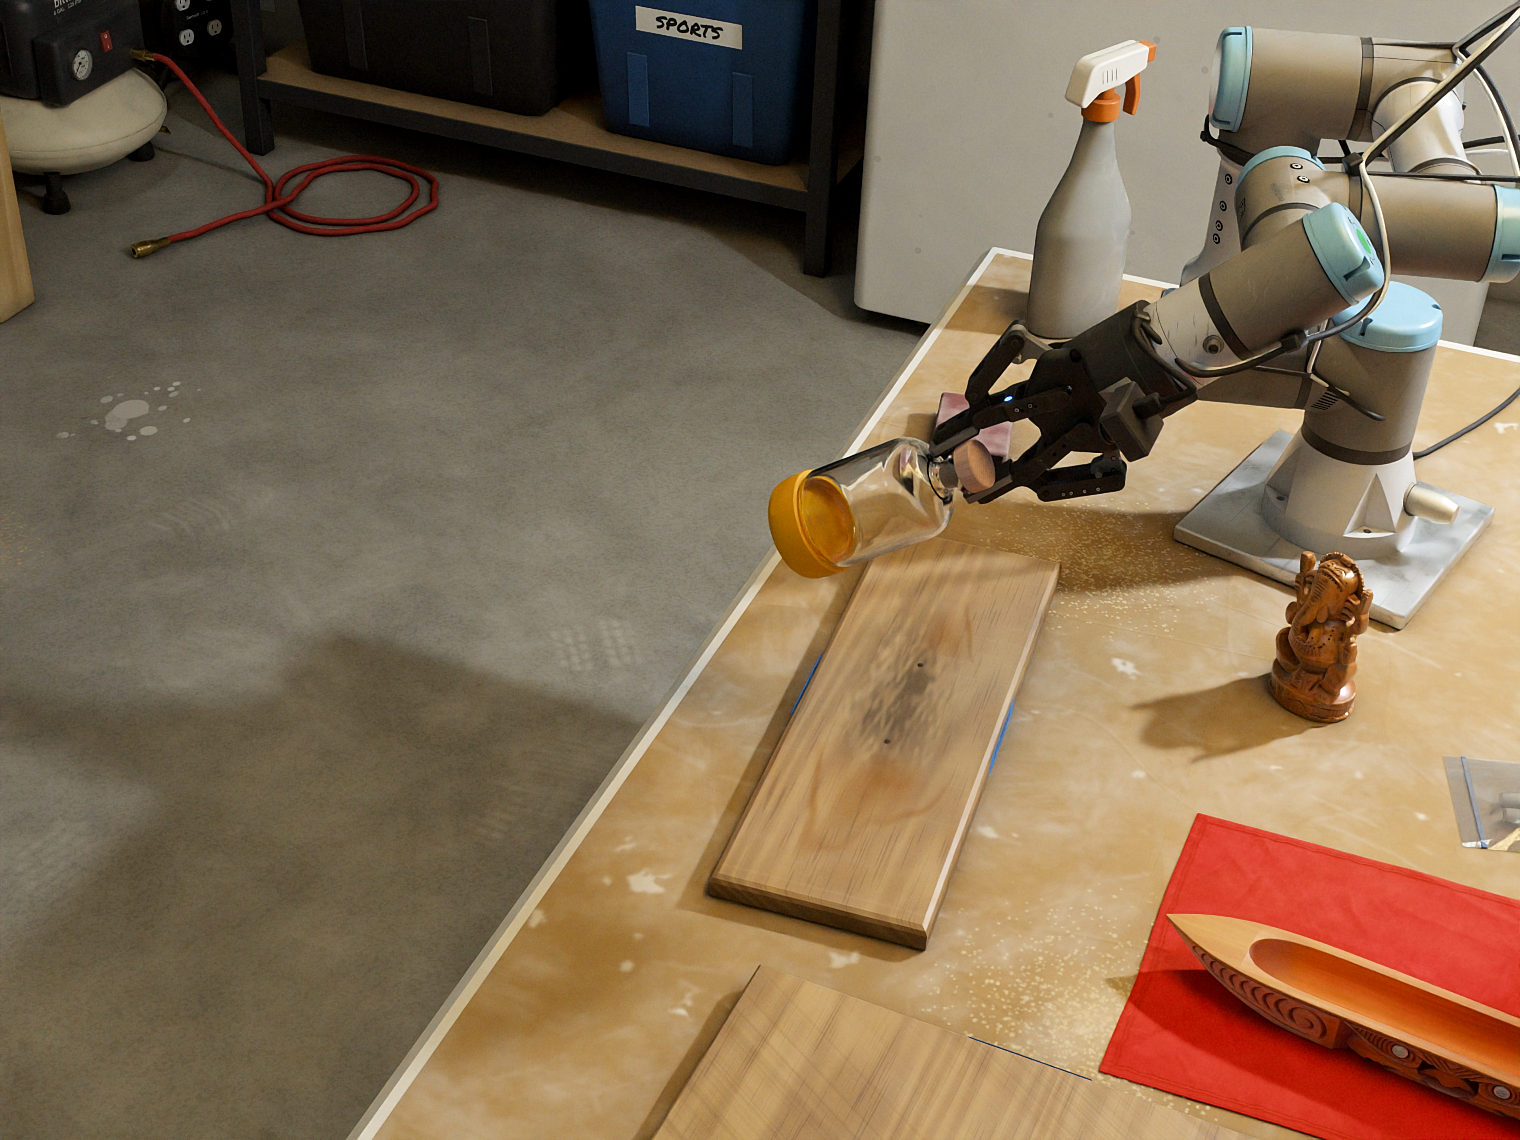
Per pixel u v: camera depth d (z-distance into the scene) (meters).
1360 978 1.341
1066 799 1.511
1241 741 1.572
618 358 3.499
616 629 2.888
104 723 2.685
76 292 3.616
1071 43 3.195
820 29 3.507
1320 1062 1.314
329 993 2.323
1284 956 1.359
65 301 3.588
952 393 1.928
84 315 3.551
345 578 2.961
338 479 3.168
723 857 1.423
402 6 3.856
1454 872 1.463
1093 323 2.073
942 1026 1.329
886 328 3.618
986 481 1.412
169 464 3.185
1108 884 1.440
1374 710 1.608
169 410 3.312
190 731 2.678
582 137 3.833
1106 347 1.347
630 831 1.466
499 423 3.317
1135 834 1.483
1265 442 1.896
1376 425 1.696
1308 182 1.361
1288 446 1.779
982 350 2.046
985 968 1.372
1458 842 1.489
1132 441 1.293
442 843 2.526
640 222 3.918
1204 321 1.319
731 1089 1.257
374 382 3.406
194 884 2.454
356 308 3.606
